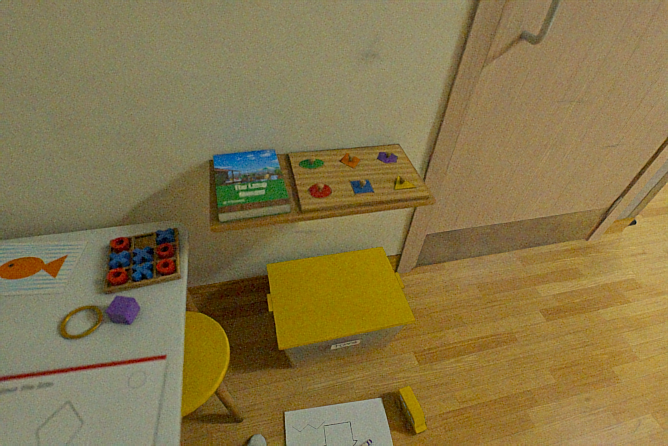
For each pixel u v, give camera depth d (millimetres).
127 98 748
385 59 826
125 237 843
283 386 1115
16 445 559
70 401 608
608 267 1557
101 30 656
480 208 1307
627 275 1531
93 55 680
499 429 1068
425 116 964
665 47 1001
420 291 1402
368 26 766
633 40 958
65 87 706
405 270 1451
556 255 1587
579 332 1319
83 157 812
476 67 885
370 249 1231
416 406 1040
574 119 1109
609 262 1578
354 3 728
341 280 1130
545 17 795
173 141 838
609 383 1190
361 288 1114
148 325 721
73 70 689
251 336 1225
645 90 1097
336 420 1051
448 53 854
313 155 919
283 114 859
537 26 862
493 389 1151
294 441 1006
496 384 1163
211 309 1287
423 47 828
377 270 1168
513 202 1330
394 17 766
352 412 1069
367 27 767
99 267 812
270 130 880
